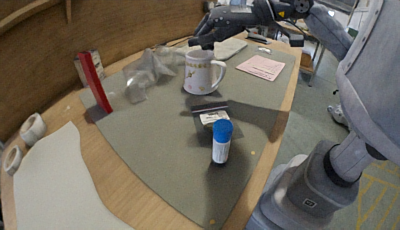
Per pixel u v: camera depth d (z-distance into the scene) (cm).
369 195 74.3
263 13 23.1
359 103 12.0
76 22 32.5
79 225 10.4
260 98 39.5
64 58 33.8
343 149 26.2
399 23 5.6
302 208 34.3
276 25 23.5
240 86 43.7
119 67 52.9
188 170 22.4
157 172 21.4
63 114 28.4
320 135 138.8
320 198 27.7
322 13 20.2
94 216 12.8
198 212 17.1
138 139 26.1
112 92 37.8
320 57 190.1
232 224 16.2
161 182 20.1
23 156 12.8
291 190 37.3
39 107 27.5
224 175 22.2
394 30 6.7
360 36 15.5
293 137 136.7
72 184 15.3
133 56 62.7
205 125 29.5
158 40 75.9
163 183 20.0
